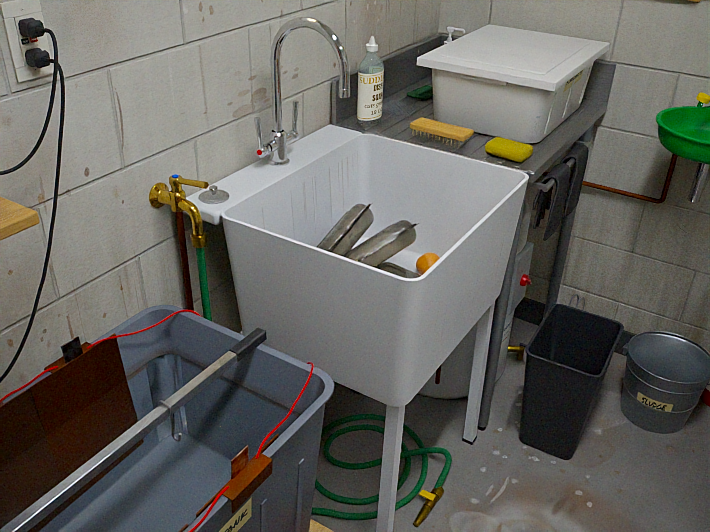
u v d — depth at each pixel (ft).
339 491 6.598
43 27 3.737
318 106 6.356
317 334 4.969
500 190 5.825
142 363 5.007
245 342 4.545
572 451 6.900
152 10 4.449
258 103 5.620
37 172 4.093
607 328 7.050
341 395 7.723
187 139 5.060
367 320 4.614
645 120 7.150
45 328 4.483
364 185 6.526
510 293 7.073
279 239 4.698
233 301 6.141
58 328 4.573
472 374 6.678
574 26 7.127
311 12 5.852
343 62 4.951
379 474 6.782
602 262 8.083
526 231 6.990
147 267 5.105
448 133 6.043
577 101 6.846
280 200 5.526
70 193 4.335
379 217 6.600
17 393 4.205
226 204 5.074
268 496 4.094
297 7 5.676
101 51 4.218
